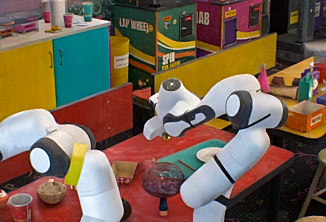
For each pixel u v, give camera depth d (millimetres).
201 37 6071
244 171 1864
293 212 3713
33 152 1517
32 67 4525
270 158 2755
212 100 1960
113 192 1546
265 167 2666
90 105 3207
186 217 2262
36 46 4507
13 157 2868
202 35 6055
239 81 1873
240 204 3818
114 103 3355
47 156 1501
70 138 1567
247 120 1772
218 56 4069
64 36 4713
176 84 2137
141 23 5544
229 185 1911
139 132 4411
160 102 2189
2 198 2288
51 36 4581
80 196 1547
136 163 2626
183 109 2114
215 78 4104
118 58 5484
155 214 2283
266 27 7269
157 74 3594
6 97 4395
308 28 6734
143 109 4256
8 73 4358
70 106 3092
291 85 3777
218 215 2002
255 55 4461
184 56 5874
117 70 5527
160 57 5584
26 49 4438
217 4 5818
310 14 6692
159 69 5614
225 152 1863
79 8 5545
